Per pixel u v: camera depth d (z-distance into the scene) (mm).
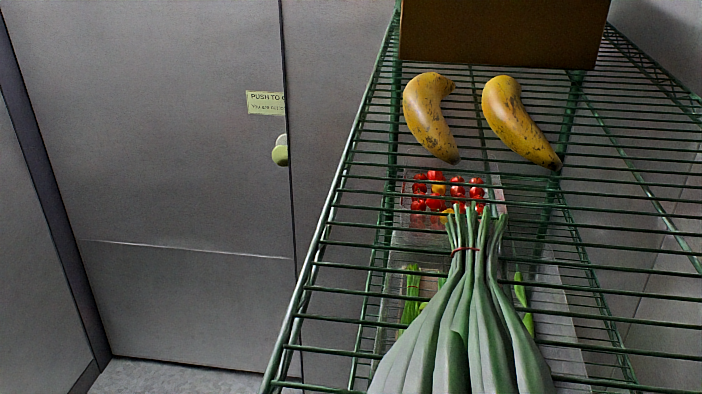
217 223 1742
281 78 1449
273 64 1432
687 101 771
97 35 1465
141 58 1480
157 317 2017
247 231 1740
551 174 1355
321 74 1347
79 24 1456
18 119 1579
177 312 1986
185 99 1526
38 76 1559
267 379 303
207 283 1886
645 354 320
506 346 287
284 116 1507
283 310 1899
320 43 1307
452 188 1271
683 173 519
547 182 1373
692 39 770
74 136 1649
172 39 1438
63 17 1452
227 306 1930
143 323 2046
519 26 787
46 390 1827
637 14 981
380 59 861
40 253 1744
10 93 1541
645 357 839
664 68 813
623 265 954
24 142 1611
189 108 1539
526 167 1395
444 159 533
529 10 774
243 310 1929
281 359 339
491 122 578
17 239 1637
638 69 903
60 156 1697
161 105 1547
